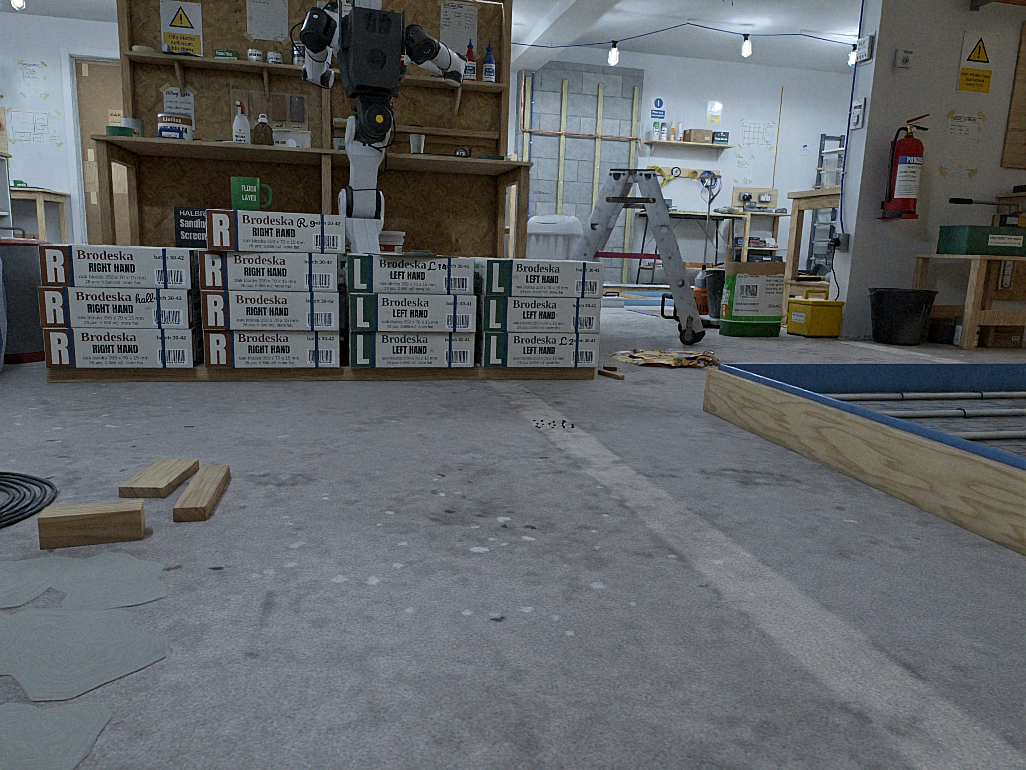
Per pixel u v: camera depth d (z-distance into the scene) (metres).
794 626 0.836
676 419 1.862
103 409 1.752
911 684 0.730
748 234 8.404
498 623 0.820
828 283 4.280
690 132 8.231
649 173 3.323
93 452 1.405
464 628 0.806
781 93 8.562
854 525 1.162
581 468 1.414
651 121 8.296
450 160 3.719
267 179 4.129
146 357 2.059
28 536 1.008
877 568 1.002
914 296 3.604
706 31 7.264
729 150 8.567
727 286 3.824
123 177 7.322
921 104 3.802
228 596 0.859
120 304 2.021
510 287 2.247
